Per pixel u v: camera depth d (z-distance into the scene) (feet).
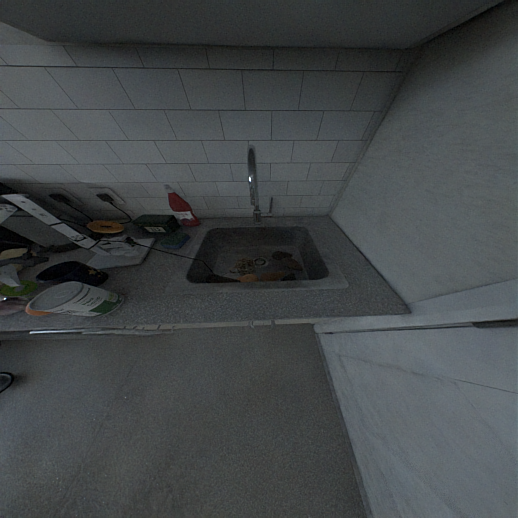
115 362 2.913
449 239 0.907
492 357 0.756
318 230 2.040
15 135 1.329
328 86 1.141
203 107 1.217
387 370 1.472
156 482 1.918
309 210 2.274
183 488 1.886
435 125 0.951
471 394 0.842
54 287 0.935
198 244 1.773
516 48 0.646
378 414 1.622
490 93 0.723
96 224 1.817
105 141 1.395
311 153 1.559
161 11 0.696
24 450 2.109
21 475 1.956
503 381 0.724
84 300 0.931
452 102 0.864
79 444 2.150
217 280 1.544
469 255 0.823
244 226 2.112
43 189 1.773
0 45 0.931
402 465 1.316
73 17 0.733
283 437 2.201
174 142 1.424
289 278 1.751
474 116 0.779
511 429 0.707
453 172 0.874
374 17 0.731
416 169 1.078
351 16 0.724
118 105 1.187
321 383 2.674
